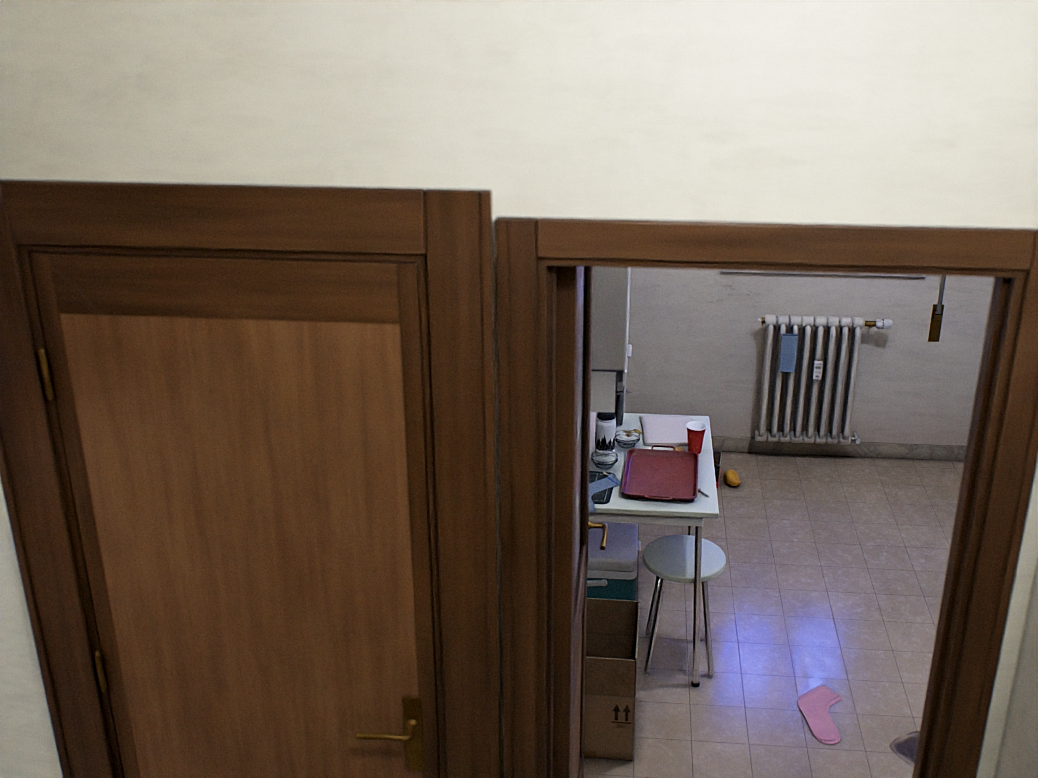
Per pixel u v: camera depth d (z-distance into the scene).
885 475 5.980
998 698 2.529
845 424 5.956
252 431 2.438
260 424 2.430
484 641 2.576
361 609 2.593
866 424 6.099
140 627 2.671
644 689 4.429
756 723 4.251
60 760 2.827
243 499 2.507
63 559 2.594
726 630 4.770
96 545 2.590
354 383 2.371
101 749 2.808
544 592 2.527
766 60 2.044
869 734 4.195
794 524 5.537
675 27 2.036
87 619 2.672
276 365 2.372
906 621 4.823
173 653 2.692
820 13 2.005
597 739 4.047
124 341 2.382
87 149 2.225
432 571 2.532
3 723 2.825
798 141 2.095
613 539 4.761
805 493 5.810
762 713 4.301
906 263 2.149
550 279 2.280
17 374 2.417
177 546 2.572
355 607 2.592
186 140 2.200
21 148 2.237
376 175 2.193
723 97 2.076
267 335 2.347
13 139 2.231
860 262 2.156
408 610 2.582
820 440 6.027
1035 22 1.978
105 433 2.473
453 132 2.146
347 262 2.268
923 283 5.770
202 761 2.815
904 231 2.126
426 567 2.532
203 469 2.486
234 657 2.680
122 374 2.413
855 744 4.148
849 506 5.691
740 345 5.990
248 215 2.231
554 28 2.056
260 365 2.375
